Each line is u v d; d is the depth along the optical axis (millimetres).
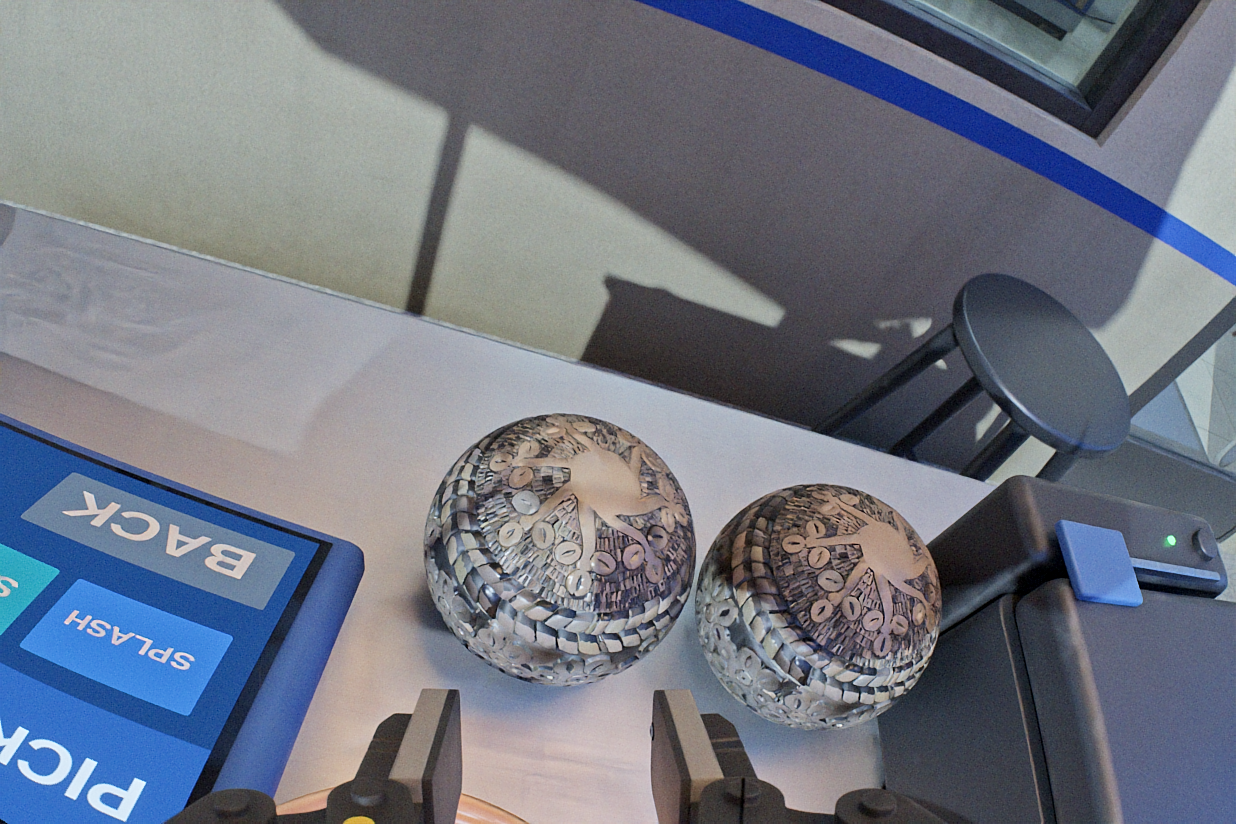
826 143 1341
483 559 256
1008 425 1058
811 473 433
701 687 338
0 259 337
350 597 267
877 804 104
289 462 335
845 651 275
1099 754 230
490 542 256
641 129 1351
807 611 278
